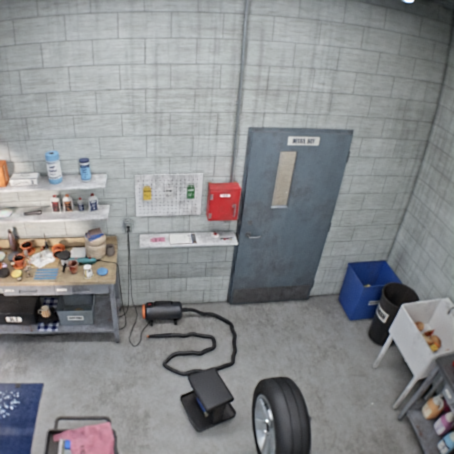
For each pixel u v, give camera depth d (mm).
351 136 3301
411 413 2876
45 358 3709
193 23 2767
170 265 4062
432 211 3427
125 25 2744
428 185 3472
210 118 3205
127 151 3323
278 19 2772
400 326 3116
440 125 3206
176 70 2963
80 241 3780
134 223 3740
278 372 3591
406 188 3719
